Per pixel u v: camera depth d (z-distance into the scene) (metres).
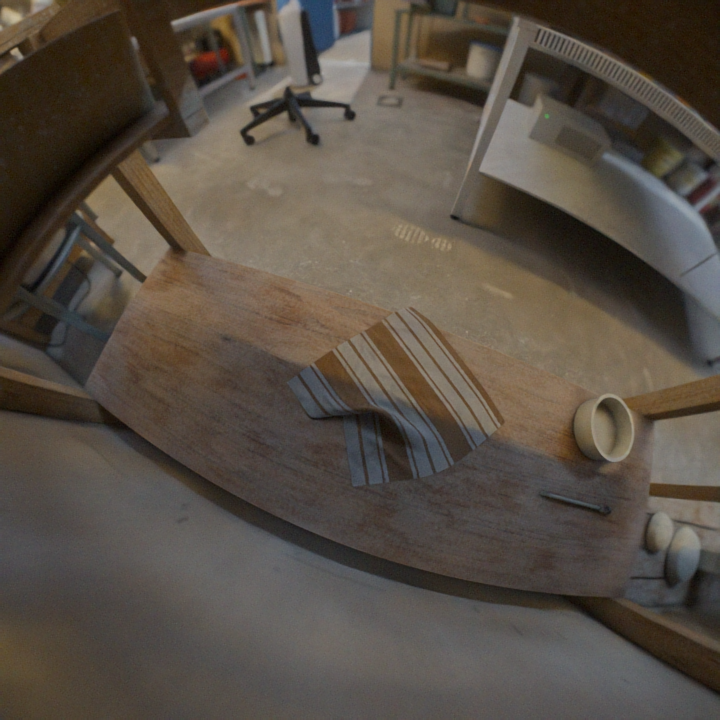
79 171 0.166
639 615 0.271
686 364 0.777
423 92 1.480
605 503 0.448
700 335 0.835
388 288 0.841
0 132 0.073
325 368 0.548
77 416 0.466
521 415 0.520
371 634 0.276
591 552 0.411
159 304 0.600
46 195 0.147
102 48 0.105
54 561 0.142
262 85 1.561
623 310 0.852
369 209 0.966
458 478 0.480
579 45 0.258
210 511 0.468
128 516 0.300
